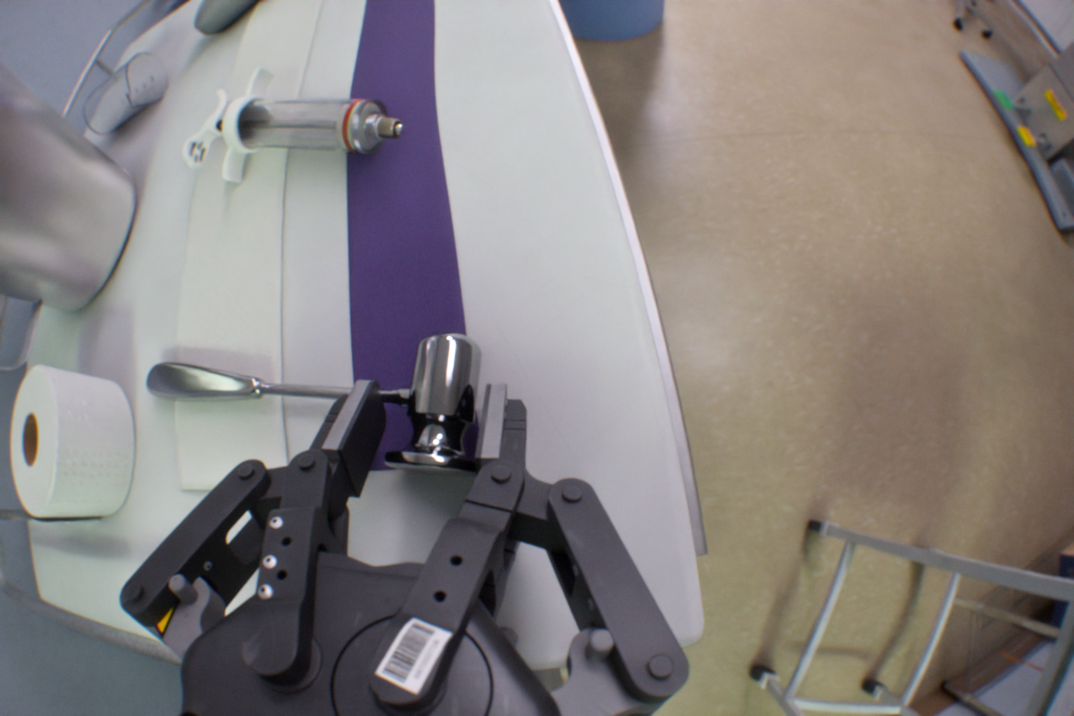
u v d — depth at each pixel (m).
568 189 0.181
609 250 0.173
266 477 0.111
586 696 0.074
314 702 0.063
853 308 1.064
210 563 0.091
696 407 1.074
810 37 1.261
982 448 0.924
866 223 1.102
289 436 0.175
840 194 1.129
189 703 0.056
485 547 0.091
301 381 0.179
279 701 0.062
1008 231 1.021
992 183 1.060
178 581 0.078
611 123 1.258
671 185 1.194
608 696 0.074
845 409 1.019
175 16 0.295
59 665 0.190
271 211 0.198
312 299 0.186
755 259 1.125
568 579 0.109
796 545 0.973
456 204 0.186
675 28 1.321
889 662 0.851
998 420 0.927
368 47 0.217
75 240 0.173
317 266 0.189
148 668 0.296
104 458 0.163
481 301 0.176
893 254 1.074
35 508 0.128
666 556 0.149
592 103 0.242
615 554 0.095
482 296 0.176
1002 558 0.837
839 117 1.180
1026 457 0.882
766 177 1.166
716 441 1.052
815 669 0.890
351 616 0.080
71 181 0.157
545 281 0.174
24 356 0.162
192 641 0.073
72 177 0.157
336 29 0.228
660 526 0.152
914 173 1.110
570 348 0.168
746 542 0.993
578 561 0.093
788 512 0.993
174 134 0.234
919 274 1.051
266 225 0.196
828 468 0.998
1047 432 0.876
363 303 0.181
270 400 0.177
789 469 1.013
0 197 0.109
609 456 0.159
